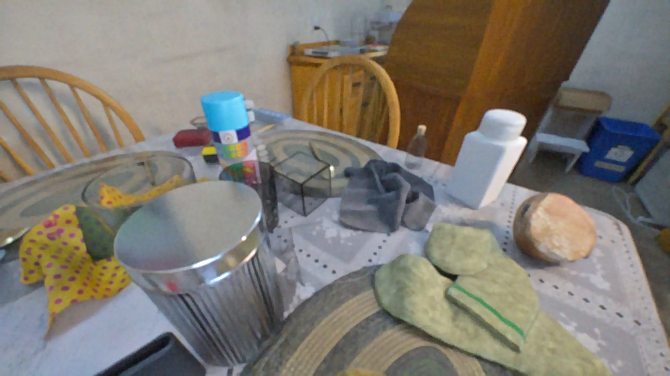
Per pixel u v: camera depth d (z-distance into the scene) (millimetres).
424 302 274
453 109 1181
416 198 443
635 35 1704
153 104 1112
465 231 360
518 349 244
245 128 385
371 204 451
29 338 262
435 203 449
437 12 1112
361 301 298
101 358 247
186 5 1088
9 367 239
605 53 1825
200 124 746
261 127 752
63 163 924
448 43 1108
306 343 259
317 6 1768
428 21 1165
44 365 241
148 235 170
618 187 1828
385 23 2109
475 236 353
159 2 1004
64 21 808
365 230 396
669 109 1779
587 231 326
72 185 502
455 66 1109
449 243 356
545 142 1976
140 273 145
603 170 1875
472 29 999
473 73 1054
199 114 1308
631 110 1892
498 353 244
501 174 412
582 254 318
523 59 1173
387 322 277
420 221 417
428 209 438
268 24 1477
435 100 1257
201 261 151
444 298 288
